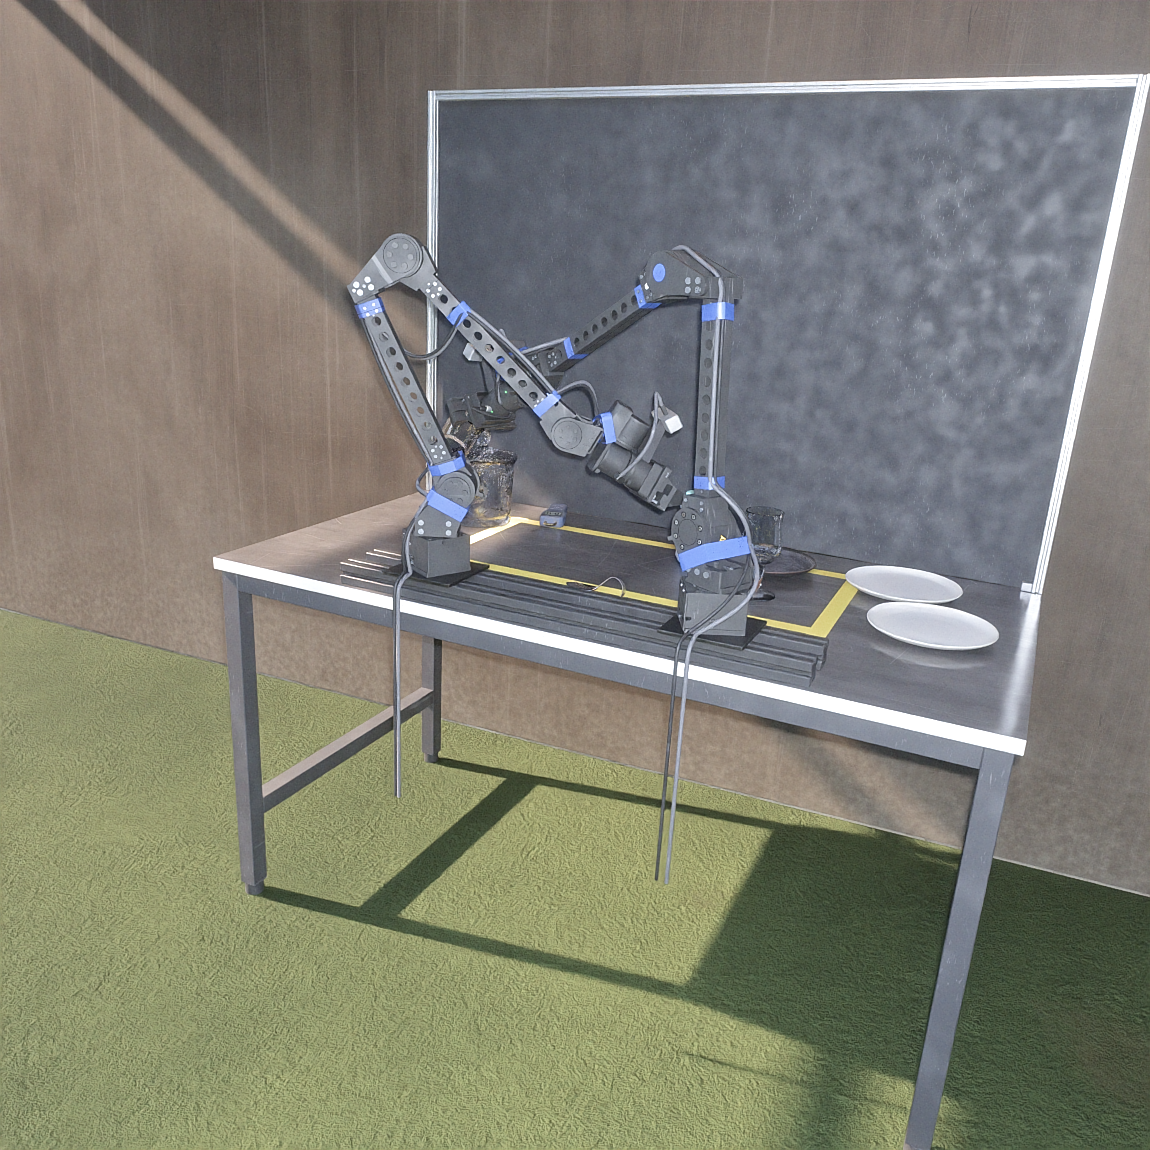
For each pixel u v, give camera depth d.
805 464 2.142
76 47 2.889
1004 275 1.880
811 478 2.146
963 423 1.979
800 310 2.060
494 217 2.305
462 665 2.937
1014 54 1.991
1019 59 1.990
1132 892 2.345
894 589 1.927
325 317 2.800
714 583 1.514
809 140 1.967
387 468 2.855
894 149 1.907
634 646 1.584
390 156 2.589
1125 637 2.200
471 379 2.445
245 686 2.010
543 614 1.646
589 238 2.220
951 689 1.496
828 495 2.139
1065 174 1.795
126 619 3.455
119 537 3.360
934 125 1.865
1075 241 1.815
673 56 2.247
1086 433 2.122
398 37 2.493
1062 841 2.376
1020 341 1.898
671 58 2.250
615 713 2.773
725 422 1.506
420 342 2.701
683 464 2.259
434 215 2.350
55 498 3.432
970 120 1.837
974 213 1.874
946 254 1.912
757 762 2.640
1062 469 1.905
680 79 2.254
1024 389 1.916
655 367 2.235
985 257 1.885
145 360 3.104
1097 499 2.148
